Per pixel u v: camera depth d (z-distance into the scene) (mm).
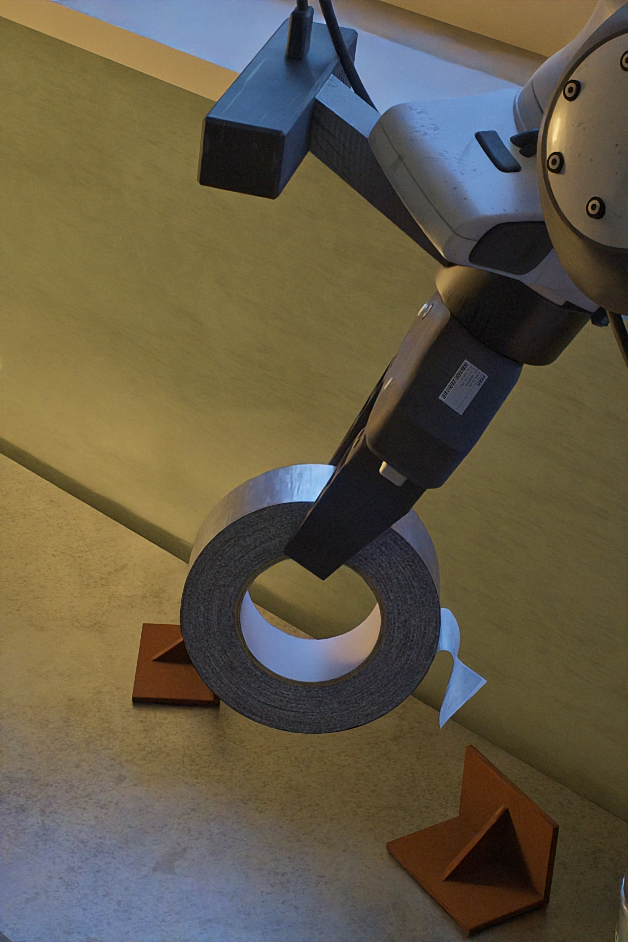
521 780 1387
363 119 789
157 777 1372
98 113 1509
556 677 1370
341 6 1484
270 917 1262
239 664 883
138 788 1361
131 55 1423
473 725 1443
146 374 1571
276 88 770
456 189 719
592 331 1251
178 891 1278
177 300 1516
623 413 1255
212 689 888
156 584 1570
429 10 1470
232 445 1527
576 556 1321
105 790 1358
